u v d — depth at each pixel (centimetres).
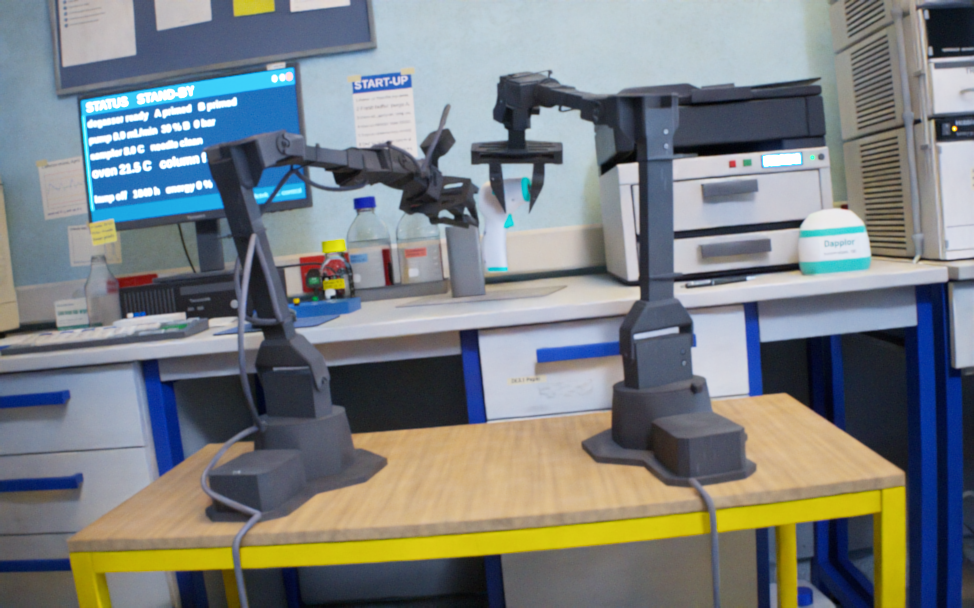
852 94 176.4
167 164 185.8
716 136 154.7
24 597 149.6
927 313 141.9
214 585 169.6
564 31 207.4
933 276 135.1
